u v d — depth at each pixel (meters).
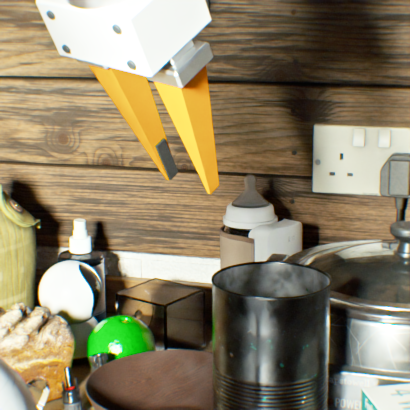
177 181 1.294
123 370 1.045
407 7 1.165
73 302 1.139
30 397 0.426
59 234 1.359
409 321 0.855
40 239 1.369
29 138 1.339
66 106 1.314
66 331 1.044
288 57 1.217
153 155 0.680
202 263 1.314
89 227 1.344
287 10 1.204
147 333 1.093
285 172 1.252
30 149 1.342
